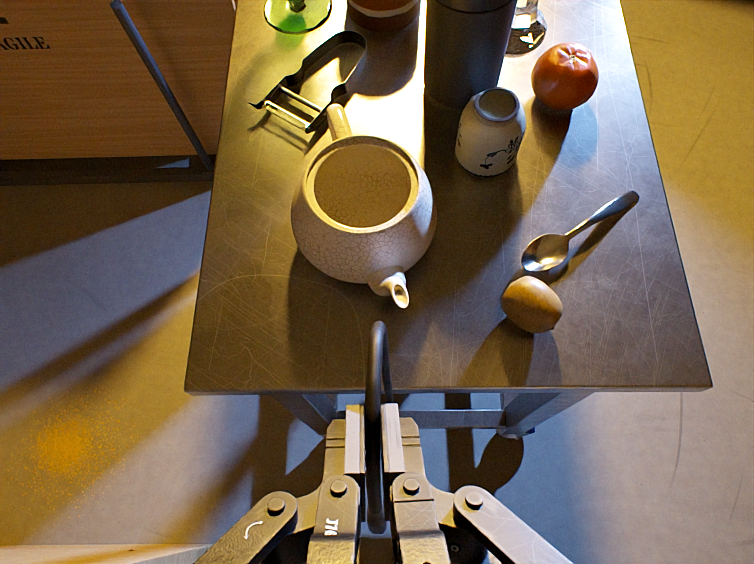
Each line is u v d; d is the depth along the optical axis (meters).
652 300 0.456
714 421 1.062
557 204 0.497
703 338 1.127
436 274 0.476
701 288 1.170
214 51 1.061
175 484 1.068
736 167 1.282
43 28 1.022
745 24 1.450
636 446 1.051
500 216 0.495
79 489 1.074
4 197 1.356
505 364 0.441
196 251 1.269
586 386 0.432
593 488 1.026
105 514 1.053
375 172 0.501
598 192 0.500
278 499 0.155
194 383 0.449
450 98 0.526
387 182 0.501
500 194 0.504
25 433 1.123
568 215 0.492
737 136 1.315
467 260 0.480
